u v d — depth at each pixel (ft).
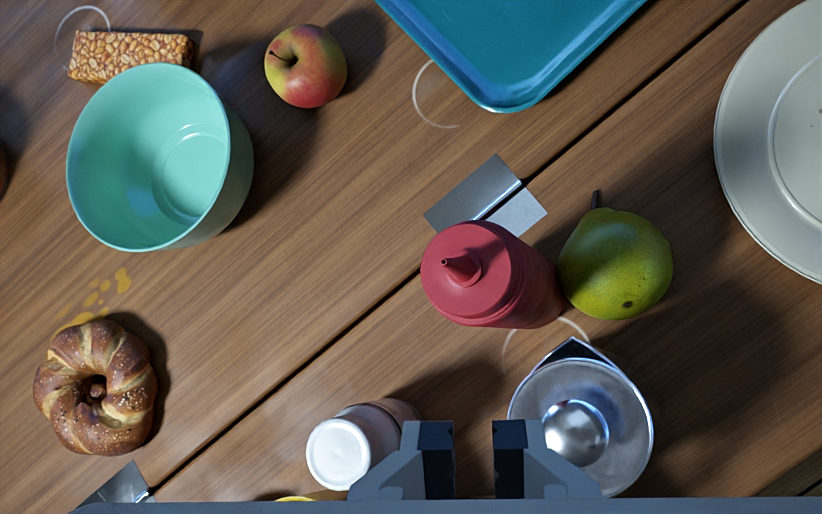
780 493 3.553
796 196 1.458
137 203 1.925
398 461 0.626
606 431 1.156
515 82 1.678
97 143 1.854
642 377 1.394
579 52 1.618
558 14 1.667
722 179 1.470
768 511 0.498
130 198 1.923
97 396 1.892
